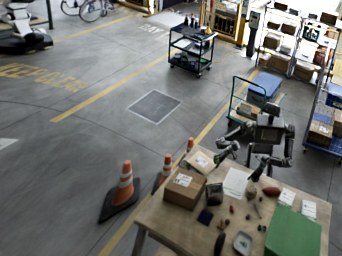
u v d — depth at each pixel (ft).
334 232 9.901
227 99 15.811
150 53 18.691
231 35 22.522
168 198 7.097
